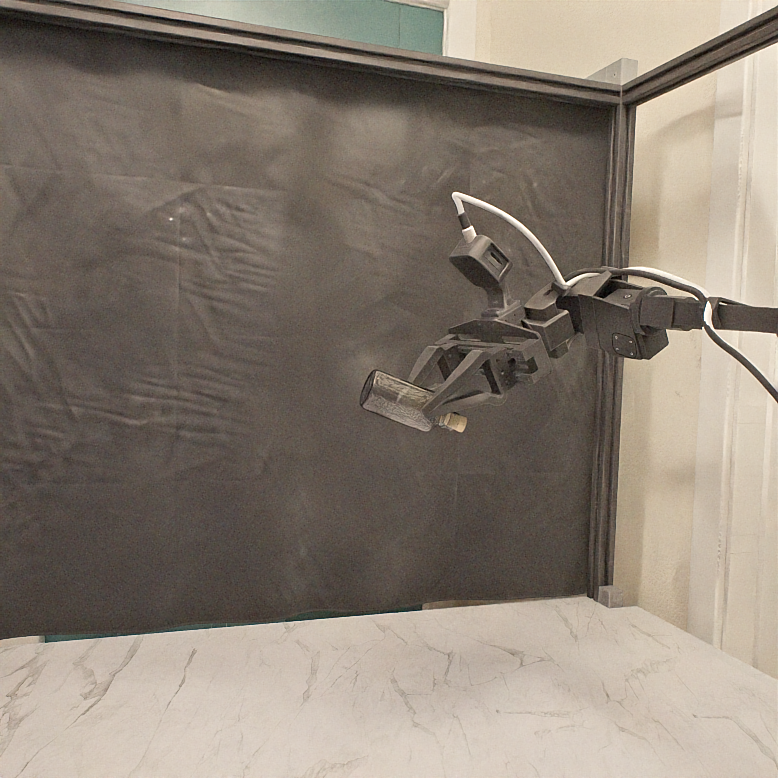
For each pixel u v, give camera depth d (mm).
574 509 1251
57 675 901
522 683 920
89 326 1009
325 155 1096
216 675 914
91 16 943
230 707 836
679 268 1230
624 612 1185
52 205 988
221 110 1045
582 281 785
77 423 1012
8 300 977
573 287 779
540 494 1234
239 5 1668
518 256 1200
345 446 1132
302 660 965
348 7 1748
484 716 835
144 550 1035
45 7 926
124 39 1001
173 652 977
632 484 1333
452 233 1168
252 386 1074
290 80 1063
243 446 1076
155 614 1045
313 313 1103
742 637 1137
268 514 1087
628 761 753
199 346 1054
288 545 1104
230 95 1047
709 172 1172
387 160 1119
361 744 768
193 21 981
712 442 1135
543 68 1633
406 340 1145
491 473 1210
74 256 999
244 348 1069
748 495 1126
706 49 1014
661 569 1260
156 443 1034
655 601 1273
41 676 897
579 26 1508
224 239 1055
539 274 1212
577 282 784
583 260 1232
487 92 1172
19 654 957
